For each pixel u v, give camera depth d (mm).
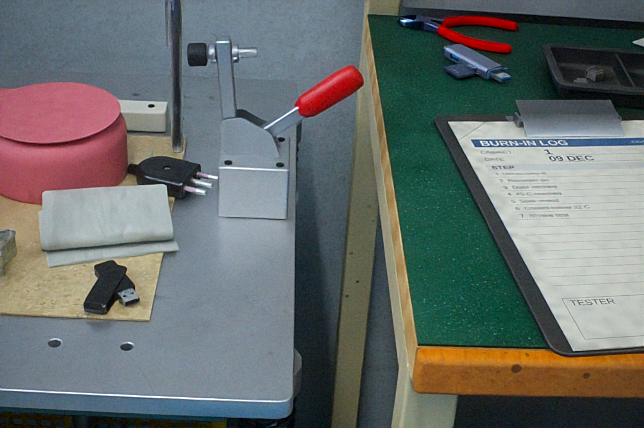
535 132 824
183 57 1161
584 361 587
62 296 720
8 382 642
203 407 644
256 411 647
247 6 1130
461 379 589
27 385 641
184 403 642
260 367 671
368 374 1420
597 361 587
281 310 726
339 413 1363
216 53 778
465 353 587
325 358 1403
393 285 719
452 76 931
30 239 780
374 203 1186
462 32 1030
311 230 1290
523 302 633
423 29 1026
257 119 823
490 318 617
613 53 957
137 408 644
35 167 805
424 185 753
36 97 870
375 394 1440
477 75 937
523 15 1139
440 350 588
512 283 650
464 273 657
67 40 1147
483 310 624
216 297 735
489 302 631
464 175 764
